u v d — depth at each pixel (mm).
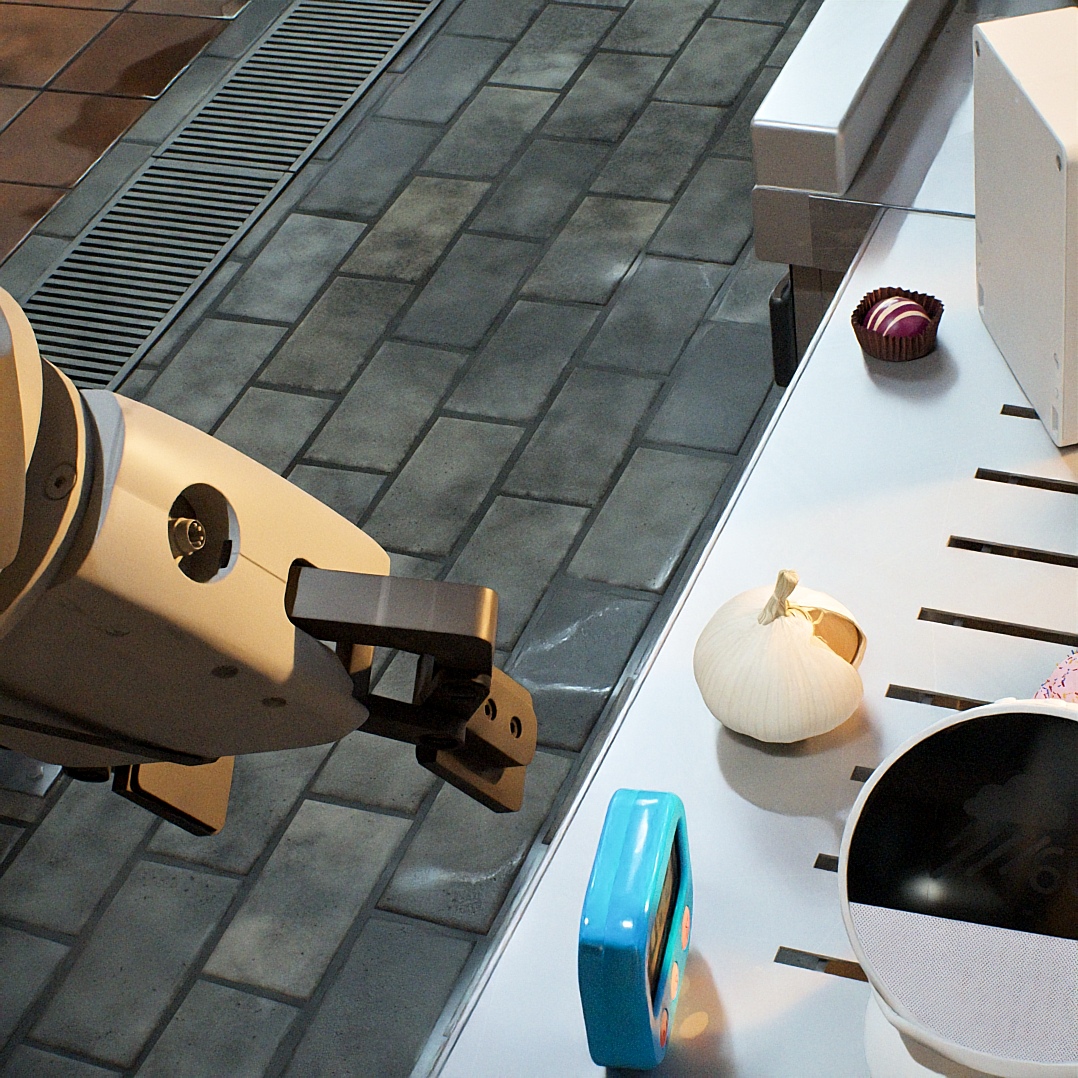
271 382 2545
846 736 859
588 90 2925
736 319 2533
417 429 2452
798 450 984
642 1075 758
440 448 2424
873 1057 742
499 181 2795
